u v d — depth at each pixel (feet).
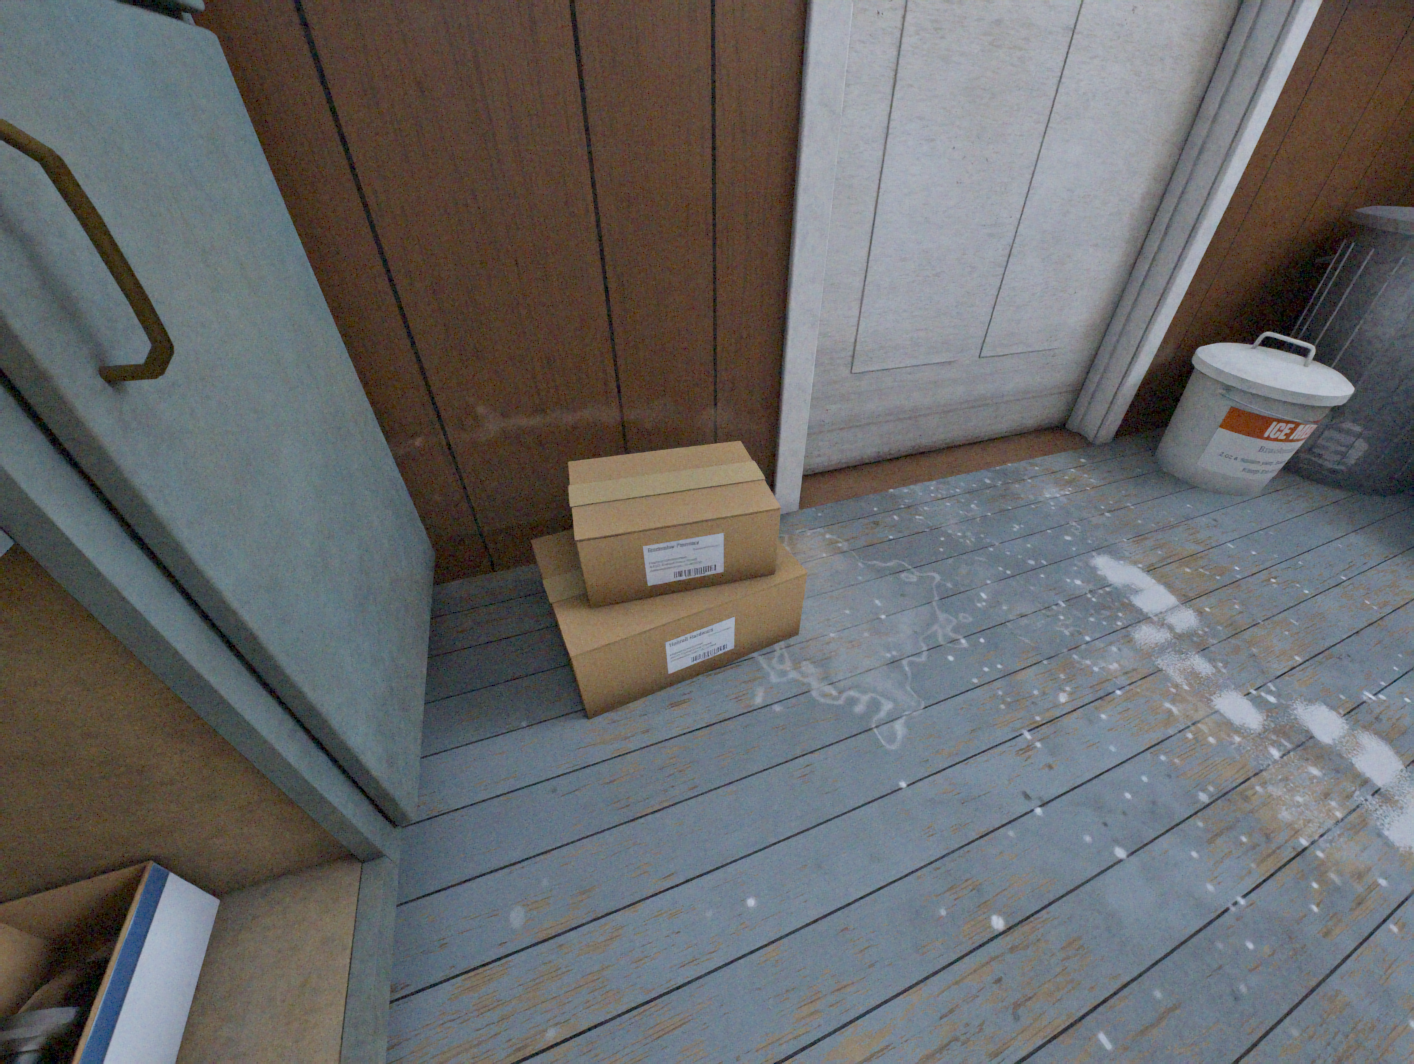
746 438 3.088
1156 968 1.622
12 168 0.679
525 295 2.217
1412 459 3.717
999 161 2.924
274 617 1.096
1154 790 2.089
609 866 1.824
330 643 1.311
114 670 0.910
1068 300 3.750
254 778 1.177
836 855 1.876
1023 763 2.172
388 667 1.645
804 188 2.337
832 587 2.971
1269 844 1.925
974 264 3.270
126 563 0.829
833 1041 1.478
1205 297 3.921
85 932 1.235
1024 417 4.351
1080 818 1.997
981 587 3.010
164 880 1.207
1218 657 2.648
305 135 1.683
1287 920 1.725
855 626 2.746
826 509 3.566
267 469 1.198
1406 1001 1.540
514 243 2.091
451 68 1.723
